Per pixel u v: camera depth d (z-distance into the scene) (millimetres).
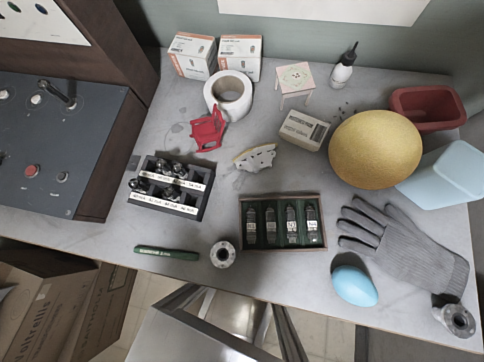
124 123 449
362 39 465
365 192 425
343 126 361
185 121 508
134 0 484
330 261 391
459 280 352
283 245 392
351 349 993
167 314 370
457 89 537
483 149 560
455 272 356
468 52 446
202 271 402
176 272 404
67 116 432
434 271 358
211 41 481
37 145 416
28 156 409
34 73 478
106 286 932
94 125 421
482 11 375
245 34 510
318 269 388
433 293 364
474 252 537
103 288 915
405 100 432
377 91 496
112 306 989
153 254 406
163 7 486
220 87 504
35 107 446
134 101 468
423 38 438
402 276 362
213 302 1096
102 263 890
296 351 447
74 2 307
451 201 346
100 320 920
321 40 486
